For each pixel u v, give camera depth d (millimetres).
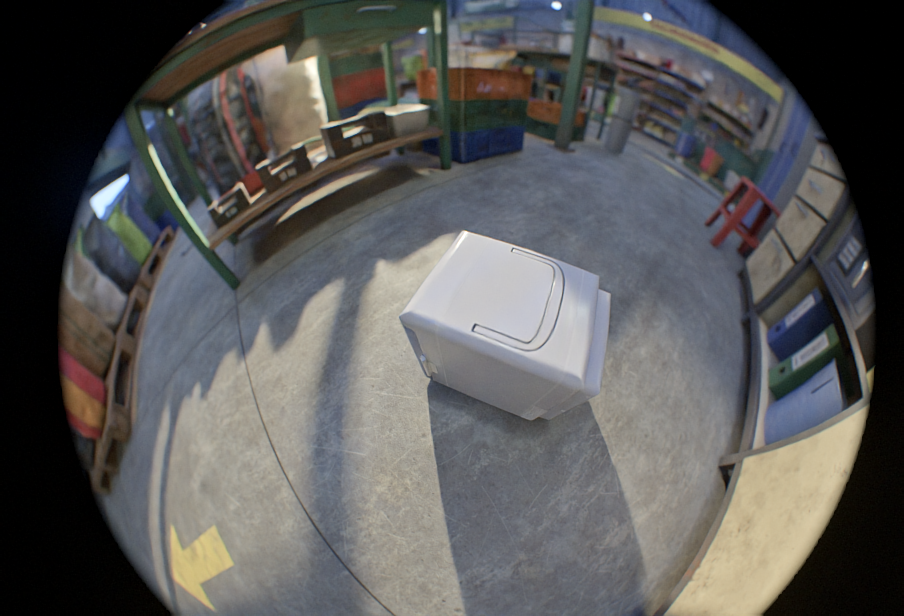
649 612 147
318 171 581
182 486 233
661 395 417
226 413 373
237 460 322
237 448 336
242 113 435
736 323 528
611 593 207
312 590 204
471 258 302
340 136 572
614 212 801
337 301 542
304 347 475
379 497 330
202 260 713
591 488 334
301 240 689
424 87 730
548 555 275
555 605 213
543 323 252
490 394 356
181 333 485
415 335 283
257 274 611
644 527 276
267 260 646
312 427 385
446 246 641
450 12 2853
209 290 590
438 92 618
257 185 561
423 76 676
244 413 381
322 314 522
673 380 434
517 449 379
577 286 281
